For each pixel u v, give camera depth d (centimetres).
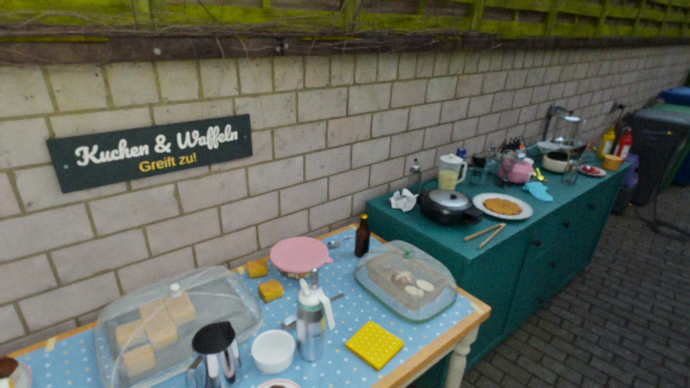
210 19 115.8
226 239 138.0
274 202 145.8
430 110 186.2
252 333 111.4
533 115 259.9
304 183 152.2
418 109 180.1
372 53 149.8
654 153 356.6
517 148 240.9
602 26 297.9
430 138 194.6
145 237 119.0
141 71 101.5
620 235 322.3
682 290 256.6
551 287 225.8
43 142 93.6
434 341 112.0
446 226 155.6
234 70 117.3
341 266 144.5
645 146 360.6
